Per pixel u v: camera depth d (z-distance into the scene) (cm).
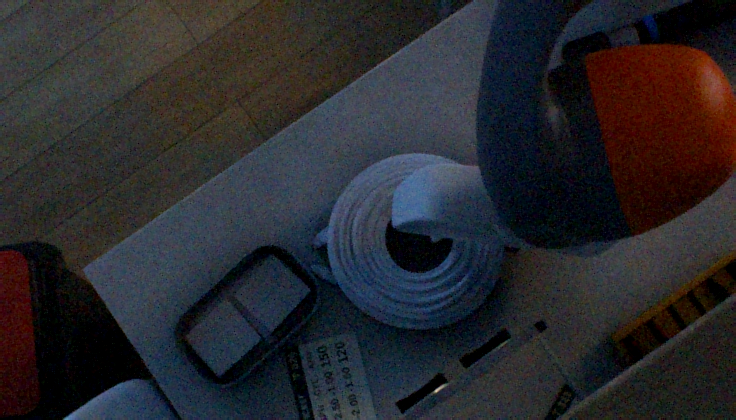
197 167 187.9
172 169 188.1
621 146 62.3
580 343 96.1
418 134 98.8
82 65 190.9
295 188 98.8
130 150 188.8
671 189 63.2
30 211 188.5
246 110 188.5
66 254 187.4
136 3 191.6
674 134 61.8
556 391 95.8
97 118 189.7
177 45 190.4
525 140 62.8
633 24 96.7
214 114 188.7
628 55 64.0
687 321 93.9
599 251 89.3
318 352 97.0
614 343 94.3
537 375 96.0
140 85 189.9
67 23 191.8
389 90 99.3
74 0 192.2
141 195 187.8
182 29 190.7
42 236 187.9
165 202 187.5
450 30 99.6
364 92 99.4
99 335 167.8
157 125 189.0
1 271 136.1
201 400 97.2
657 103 62.0
